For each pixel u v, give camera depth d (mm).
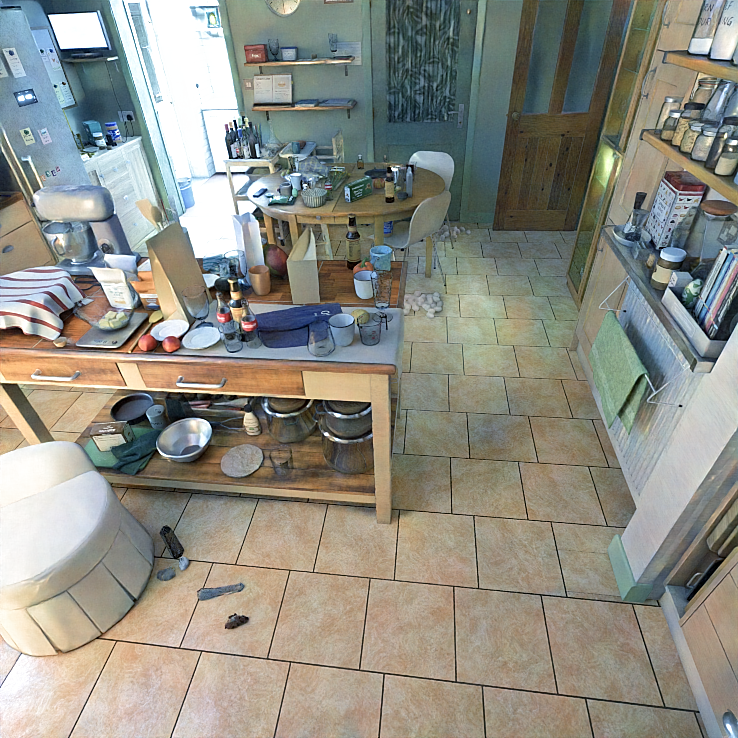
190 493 2221
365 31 3816
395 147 4366
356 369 1484
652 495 1597
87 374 1689
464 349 3031
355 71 4014
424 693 1546
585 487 2157
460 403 2633
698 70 1425
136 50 4293
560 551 1916
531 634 1674
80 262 2080
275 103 4044
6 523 1604
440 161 3888
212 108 5866
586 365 2763
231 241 4574
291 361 1510
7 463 1656
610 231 2012
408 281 3784
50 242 1982
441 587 1820
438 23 3728
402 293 1830
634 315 1990
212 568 1920
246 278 1953
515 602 1764
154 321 1722
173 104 5762
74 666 1653
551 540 1957
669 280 1575
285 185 3244
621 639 1650
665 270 1561
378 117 4215
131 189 4440
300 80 4107
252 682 1591
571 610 1733
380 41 3861
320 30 3863
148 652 1679
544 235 4383
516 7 3619
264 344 1567
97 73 4269
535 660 1609
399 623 1722
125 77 4246
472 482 2205
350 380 1557
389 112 4163
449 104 4079
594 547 1924
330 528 2043
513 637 1669
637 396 1736
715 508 1394
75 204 1891
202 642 1698
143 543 1908
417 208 2981
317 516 2094
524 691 1540
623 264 1819
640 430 1892
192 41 5711
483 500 2124
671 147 1579
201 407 2340
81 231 1978
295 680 1591
